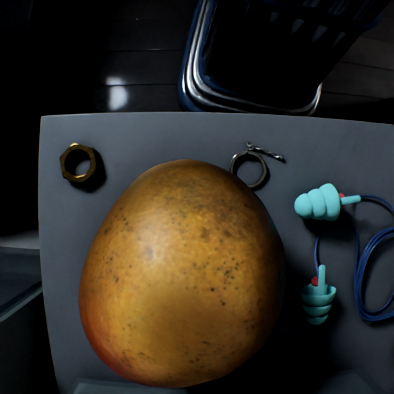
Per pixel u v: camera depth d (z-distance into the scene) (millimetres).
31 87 1093
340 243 253
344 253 253
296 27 522
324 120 252
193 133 250
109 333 141
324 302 224
